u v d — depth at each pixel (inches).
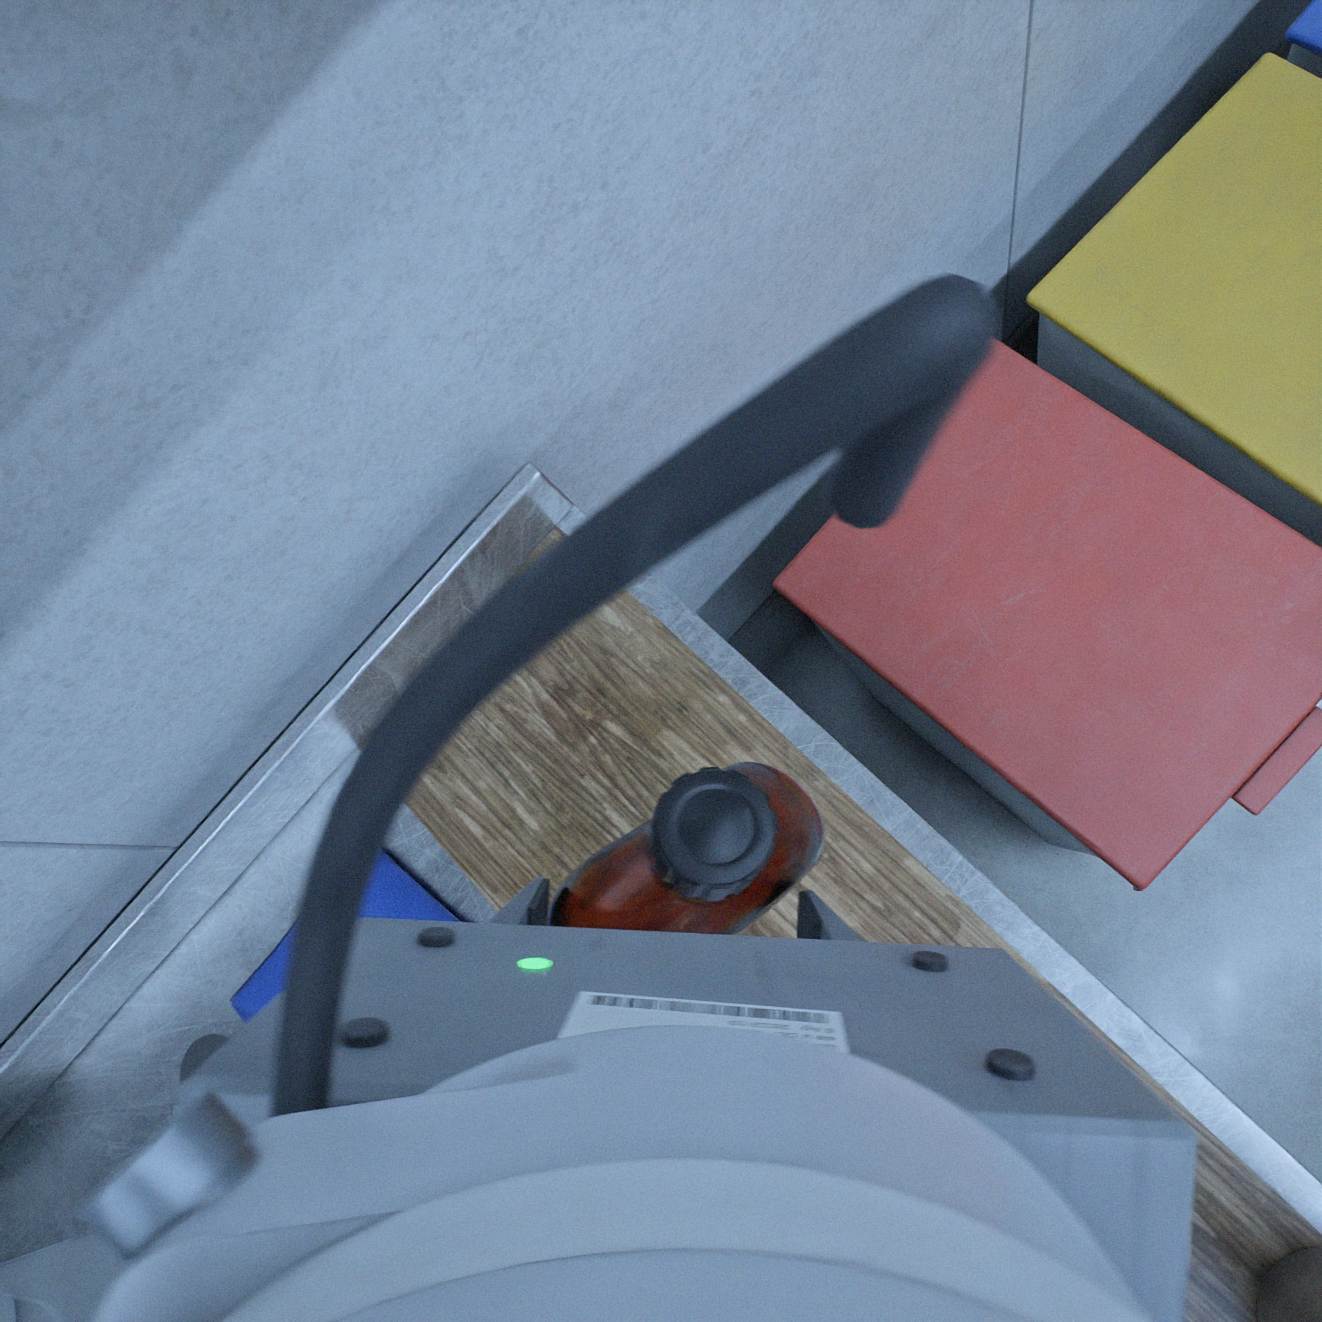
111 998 27.43
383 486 24.42
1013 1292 2.25
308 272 18.81
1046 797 32.70
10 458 17.11
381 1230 2.49
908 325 2.07
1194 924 50.81
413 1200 2.58
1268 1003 49.21
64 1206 27.39
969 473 35.63
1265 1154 19.87
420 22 17.04
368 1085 4.54
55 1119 28.04
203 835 25.68
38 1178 27.81
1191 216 35.25
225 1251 2.55
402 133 18.24
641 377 29.23
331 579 25.41
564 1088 3.11
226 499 21.15
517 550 26.73
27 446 17.18
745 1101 2.97
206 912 28.02
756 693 24.77
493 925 7.00
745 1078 3.13
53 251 15.34
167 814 27.19
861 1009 5.75
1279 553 32.20
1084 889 52.58
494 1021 5.31
